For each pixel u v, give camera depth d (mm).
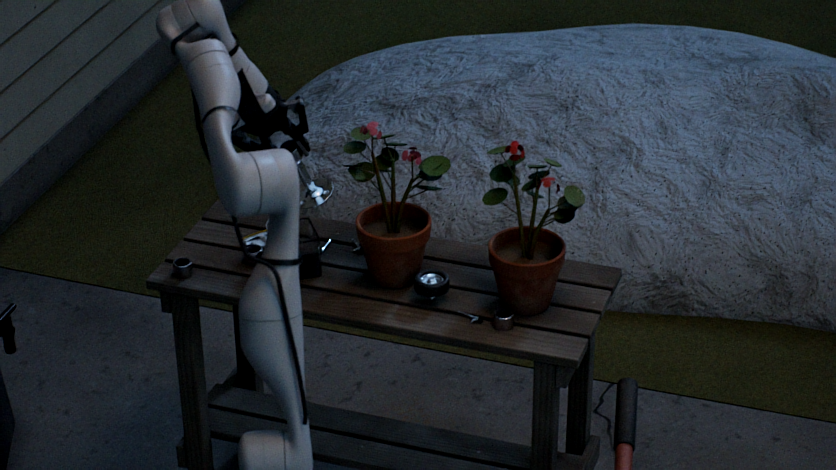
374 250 3128
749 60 4579
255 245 3269
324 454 3352
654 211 4173
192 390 3323
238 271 3239
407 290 3178
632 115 4338
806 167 4225
